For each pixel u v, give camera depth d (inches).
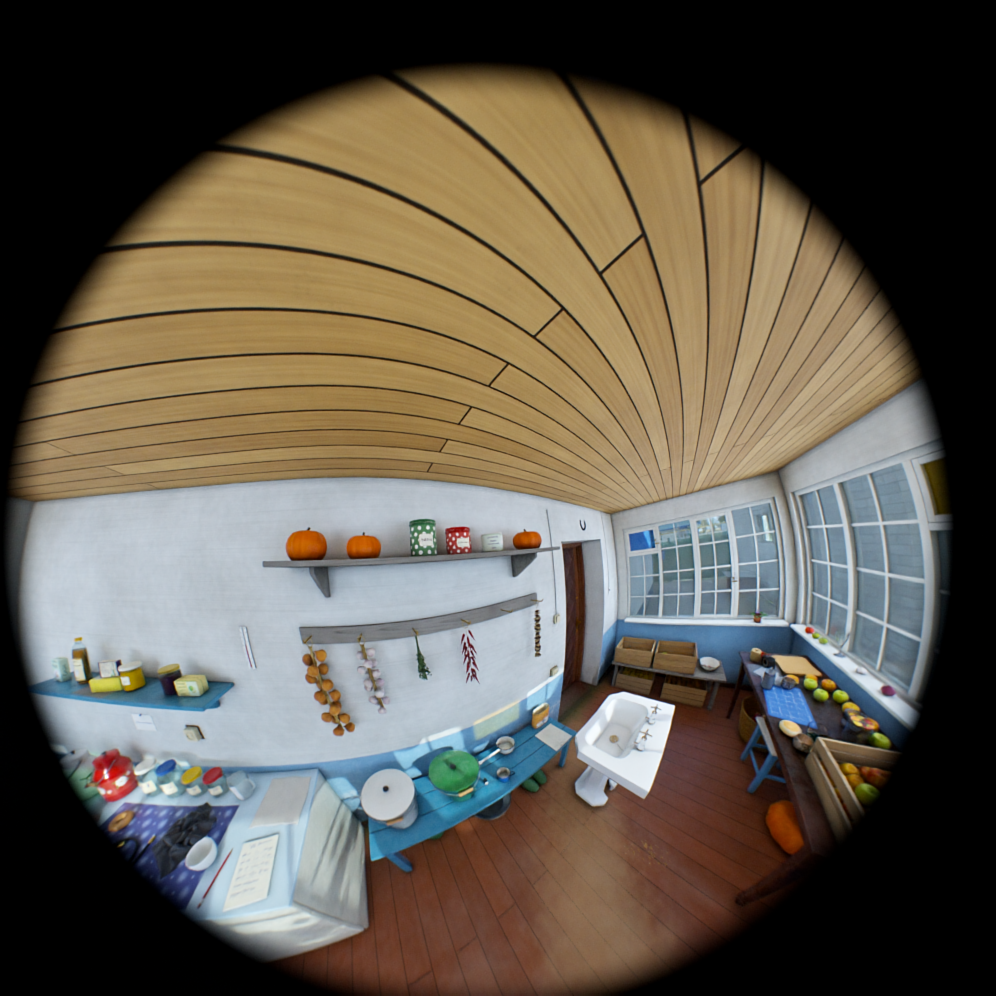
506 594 42.08
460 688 32.40
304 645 19.05
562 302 5.08
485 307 6.12
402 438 21.51
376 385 11.80
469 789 14.62
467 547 31.14
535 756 25.28
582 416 18.37
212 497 10.82
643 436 19.55
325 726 15.76
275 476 18.46
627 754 12.68
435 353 9.93
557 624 50.41
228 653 9.38
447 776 16.80
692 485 36.32
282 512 20.28
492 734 33.23
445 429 21.34
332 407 12.23
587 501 60.63
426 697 28.33
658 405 12.30
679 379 7.52
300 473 21.04
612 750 16.58
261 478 16.93
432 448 25.37
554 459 31.03
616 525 83.50
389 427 18.63
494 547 34.17
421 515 34.77
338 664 21.64
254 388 5.24
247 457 11.41
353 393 11.69
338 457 21.25
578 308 5.22
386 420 17.23
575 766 25.29
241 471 12.77
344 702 19.78
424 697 28.13
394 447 23.13
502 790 16.55
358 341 6.75
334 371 8.41
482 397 16.20
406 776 15.65
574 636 76.04
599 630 70.59
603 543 75.20
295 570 20.87
